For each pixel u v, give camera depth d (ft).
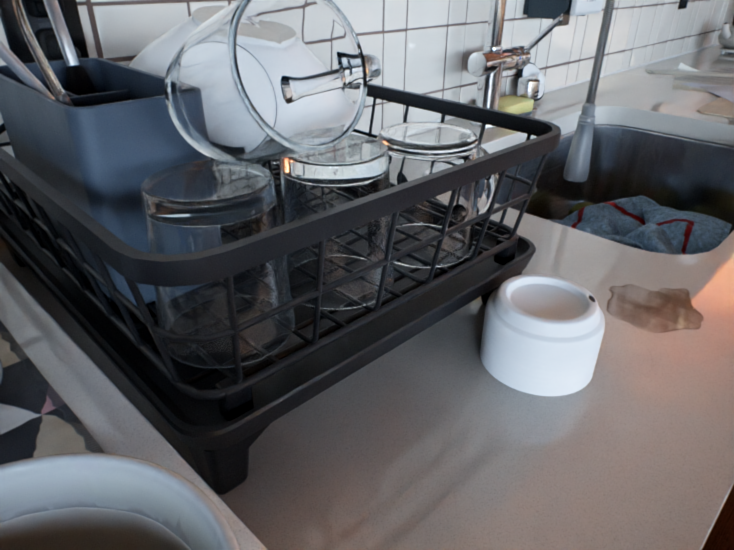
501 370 1.311
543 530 0.979
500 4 3.064
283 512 1.003
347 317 1.269
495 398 1.274
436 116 3.458
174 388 1.065
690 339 1.486
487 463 1.108
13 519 0.405
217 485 1.011
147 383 1.067
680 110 3.839
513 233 1.450
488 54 3.139
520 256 1.465
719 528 4.201
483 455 1.126
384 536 0.964
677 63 5.687
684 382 1.332
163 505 0.397
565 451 1.138
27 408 0.889
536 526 0.986
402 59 3.060
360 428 1.186
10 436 0.837
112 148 0.989
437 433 1.177
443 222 1.163
